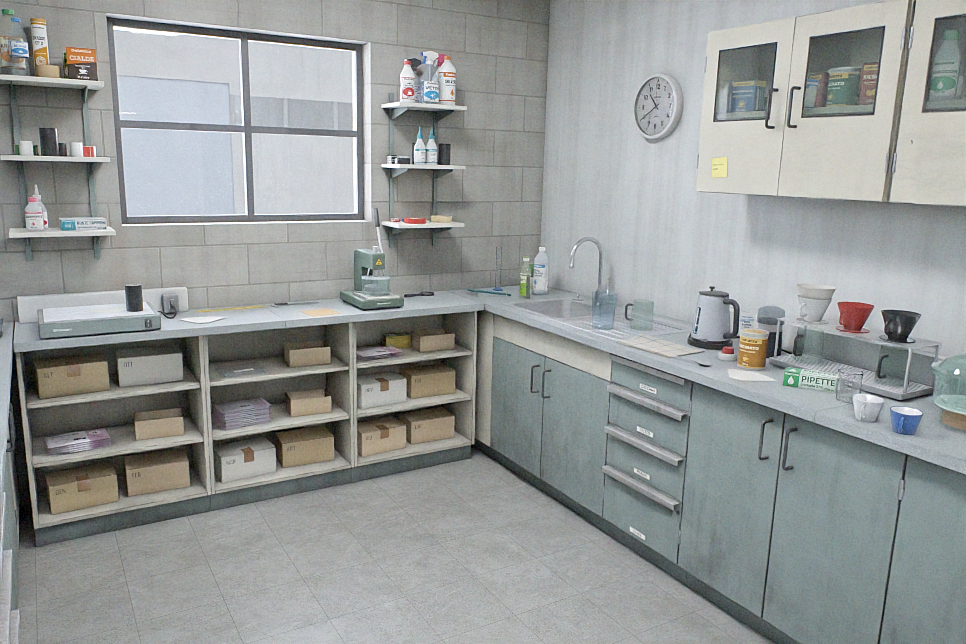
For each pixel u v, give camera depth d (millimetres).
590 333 3264
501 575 2998
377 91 3851
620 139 3863
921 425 2171
